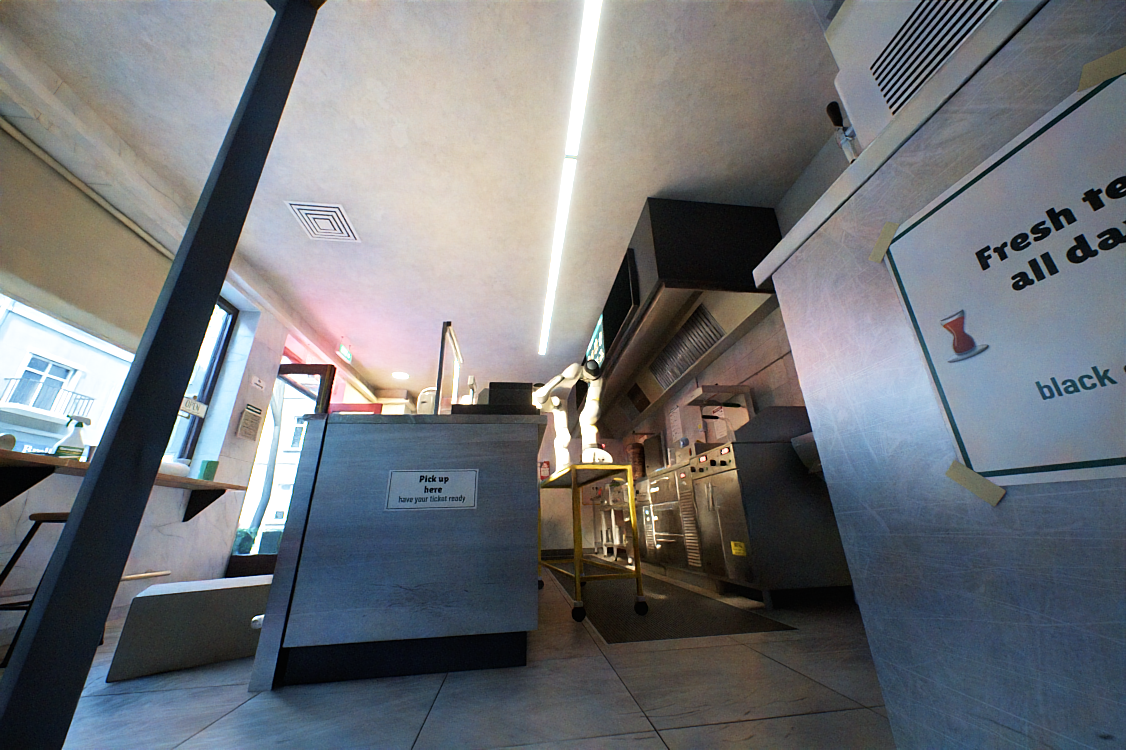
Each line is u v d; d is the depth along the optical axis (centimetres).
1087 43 30.1
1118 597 28.0
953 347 38.7
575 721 92.9
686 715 94.1
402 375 590.5
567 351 529.7
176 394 23.5
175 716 102.4
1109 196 28.6
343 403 517.1
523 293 395.4
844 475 51.7
